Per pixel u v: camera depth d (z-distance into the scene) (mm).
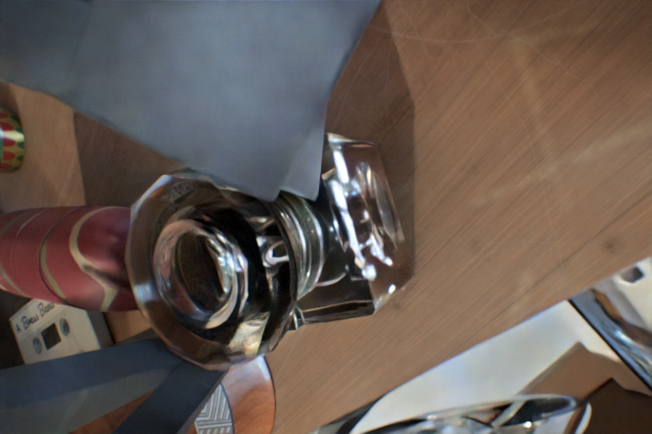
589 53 95
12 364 289
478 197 112
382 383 136
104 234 126
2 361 297
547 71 100
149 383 81
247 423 150
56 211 145
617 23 92
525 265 108
